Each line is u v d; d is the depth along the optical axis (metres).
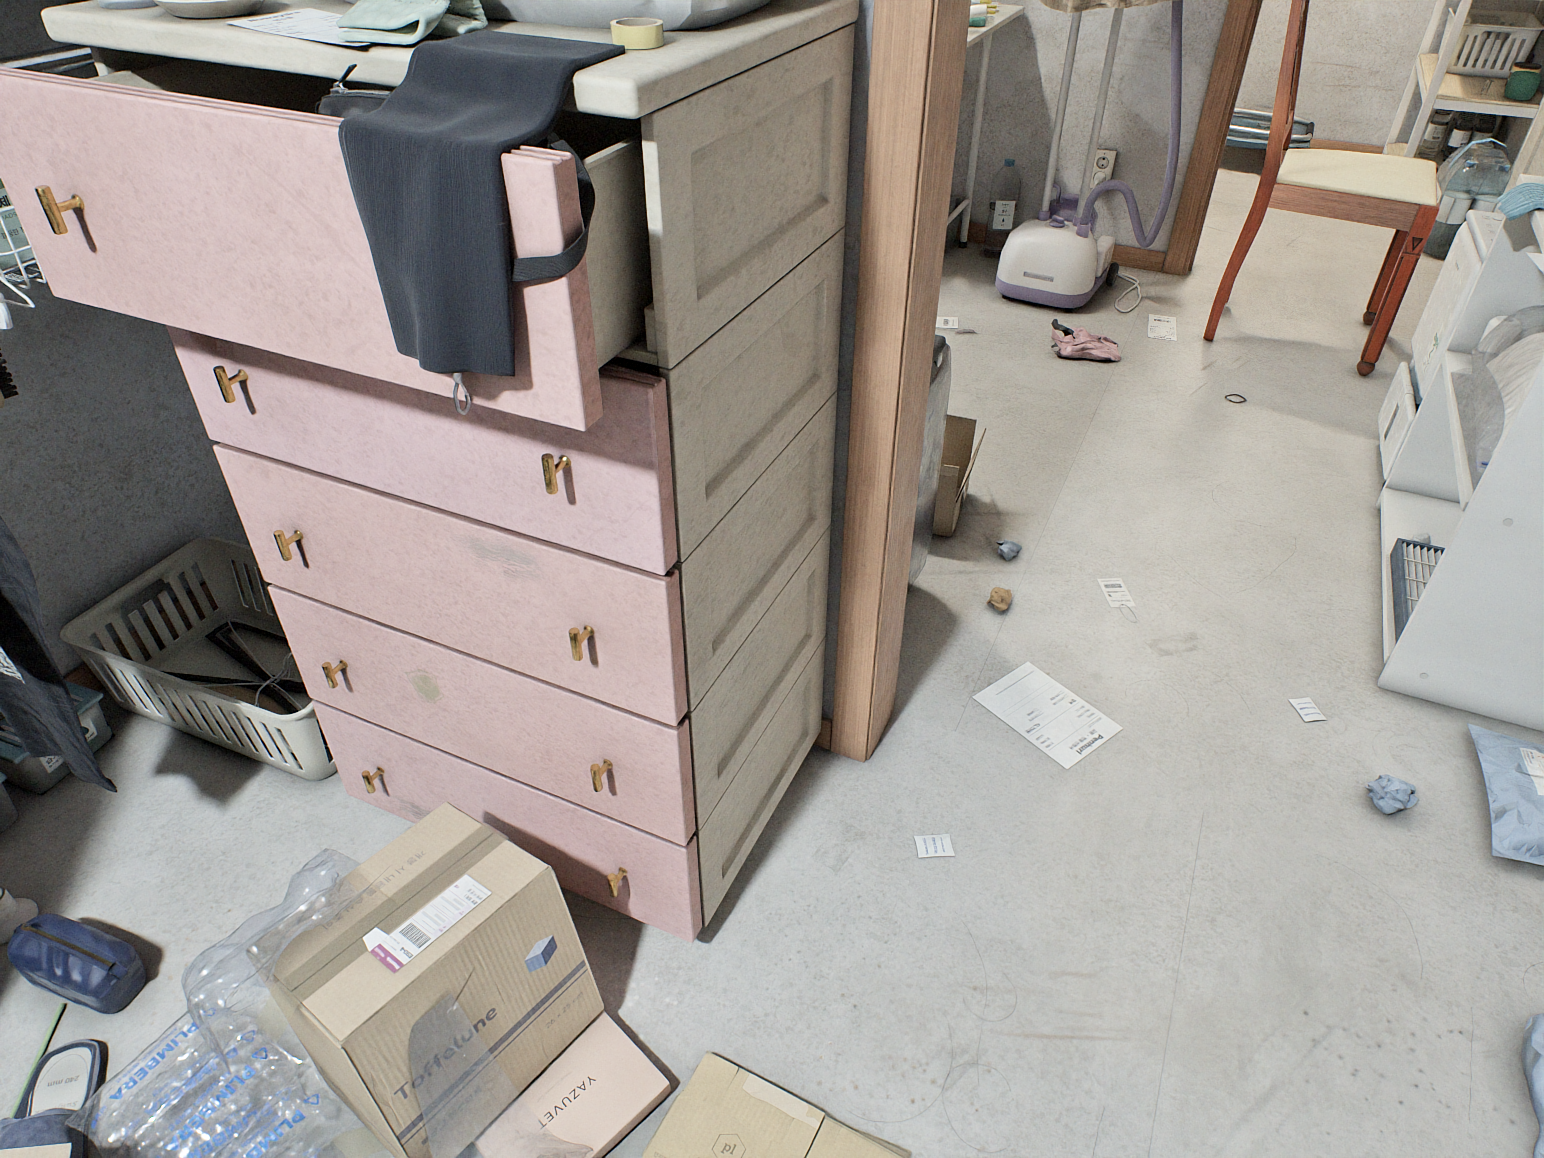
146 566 1.795
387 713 1.335
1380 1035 1.300
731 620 1.161
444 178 0.672
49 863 1.489
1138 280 3.301
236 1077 1.245
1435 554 1.974
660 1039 1.288
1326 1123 1.214
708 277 0.893
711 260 0.891
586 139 1.074
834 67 1.001
